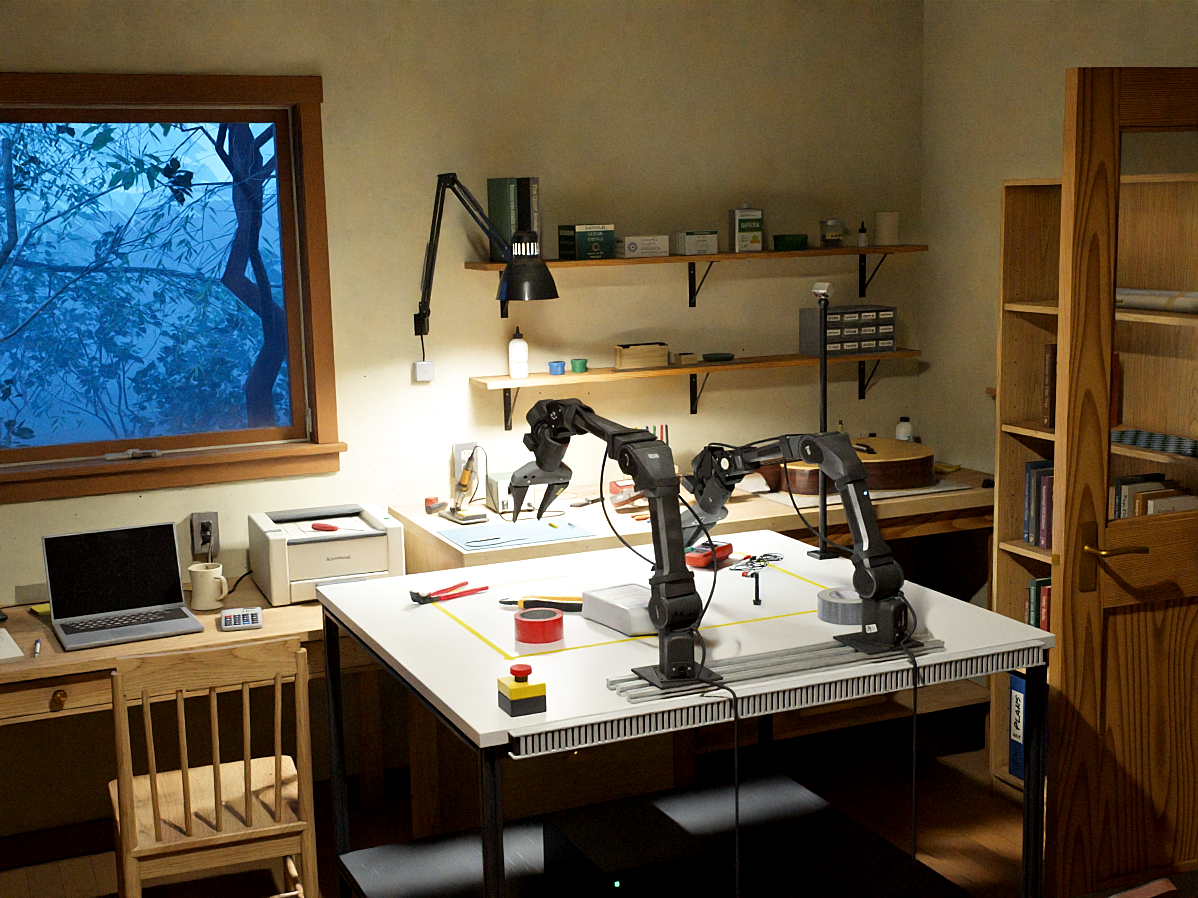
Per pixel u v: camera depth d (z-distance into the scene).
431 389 4.558
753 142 4.866
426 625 3.312
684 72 4.736
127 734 3.191
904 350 5.043
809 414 5.093
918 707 4.616
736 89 4.815
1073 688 3.411
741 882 3.539
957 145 4.944
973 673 3.025
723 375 4.943
